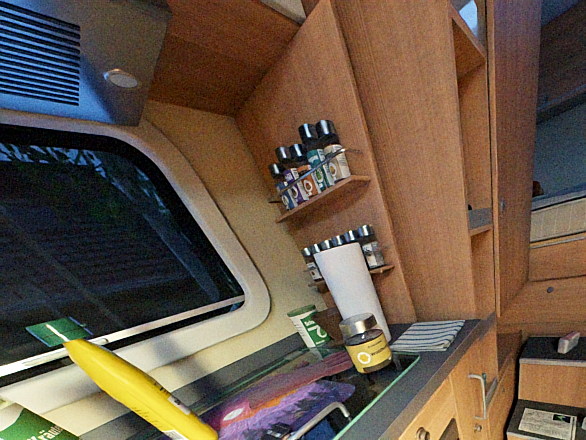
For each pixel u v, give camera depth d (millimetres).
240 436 353
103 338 436
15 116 333
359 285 483
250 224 601
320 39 380
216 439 355
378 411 343
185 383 541
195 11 325
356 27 374
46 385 381
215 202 539
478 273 697
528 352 1099
